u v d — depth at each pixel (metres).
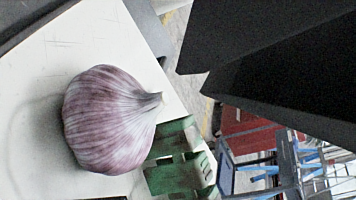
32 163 0.108
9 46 0.096
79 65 0.154
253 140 2.828
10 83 0.109
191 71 0.057
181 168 0.171
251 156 4.345
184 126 0.167
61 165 0.123
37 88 0.122
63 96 0.137
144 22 0.724
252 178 3.858
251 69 0.055
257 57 0.056
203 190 0.187
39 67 0.126
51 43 0.138
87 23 0.171
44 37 0.134
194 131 0.174
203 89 0.068
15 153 0.102
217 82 0.064
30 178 0.105
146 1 0.793
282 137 2.153
